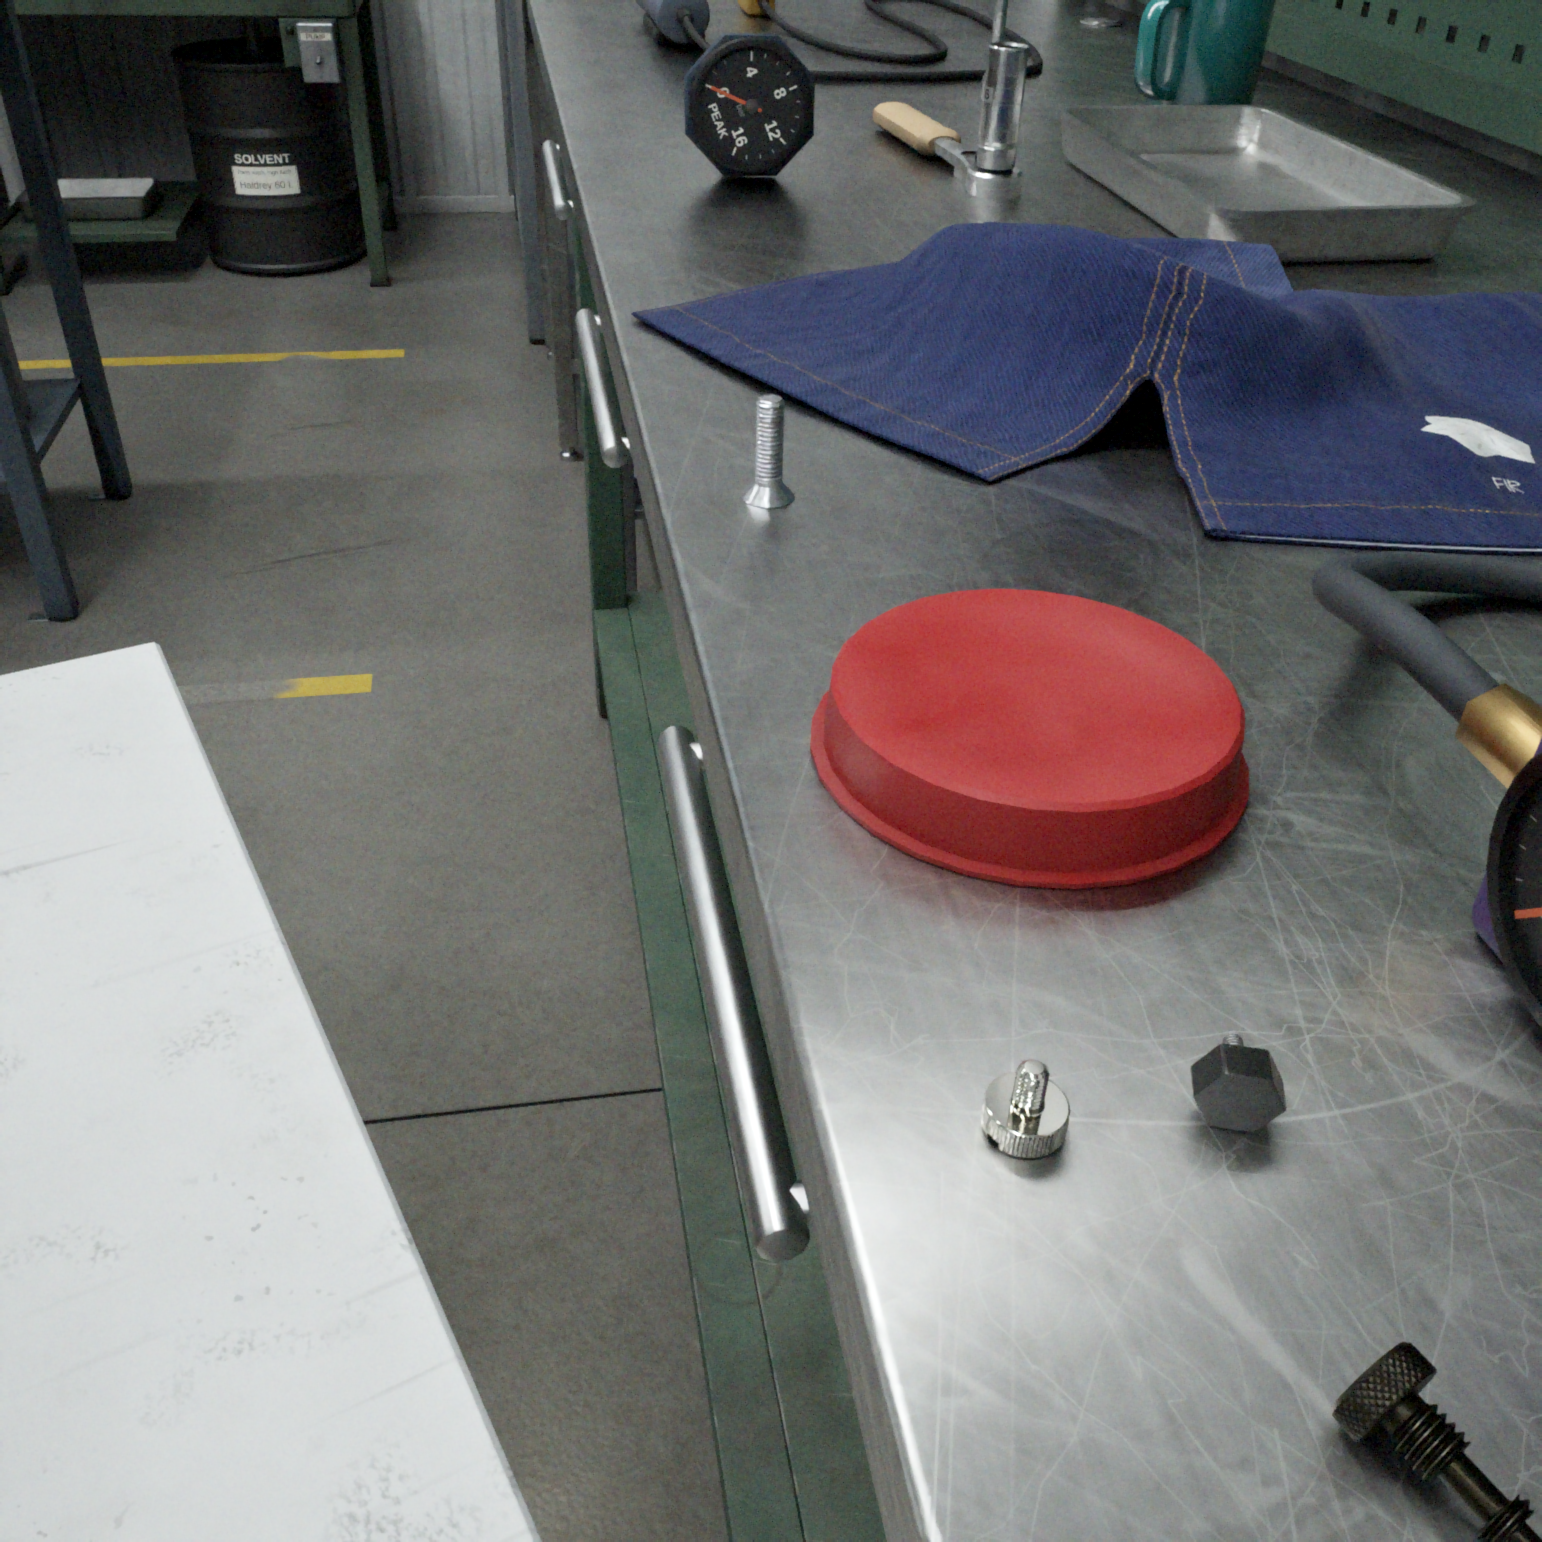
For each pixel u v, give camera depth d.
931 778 0.325
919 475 0.511
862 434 0.541
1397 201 0.796
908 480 0.507
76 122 3.868
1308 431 0.528
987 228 0.602
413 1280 0.298
